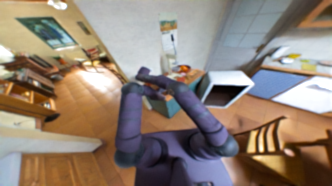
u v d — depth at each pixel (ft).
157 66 3.916
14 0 7.573
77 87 8.977
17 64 8.391
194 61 6.412
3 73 7.557
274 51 5.047
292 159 2.510
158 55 3.589
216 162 1.401
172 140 1.706
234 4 4.831
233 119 4.951
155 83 1.388
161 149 1.465
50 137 2.564
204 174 1.305
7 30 8.906
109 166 3.723
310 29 3.911
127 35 2.383
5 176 1.694
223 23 5.462
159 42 3.261
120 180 3.362
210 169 1.342
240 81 3.586
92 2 1.656
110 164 3.775
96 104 6.779
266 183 3.024
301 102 4.648
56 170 2.384
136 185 1.270
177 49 4.241
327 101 4.043
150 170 1.386
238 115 5.121
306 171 3.173
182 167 0.904
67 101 7.337
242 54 6.273
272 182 3.032
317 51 4.214
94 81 9.698
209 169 1.343
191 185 0.486
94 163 3.493
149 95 1.684
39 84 7.194
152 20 2.630
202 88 5.043
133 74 3.242
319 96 4.079
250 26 5.078
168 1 2.649
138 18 2.341
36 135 2.324
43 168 2.217
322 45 4.023
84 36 12.913
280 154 1.718
